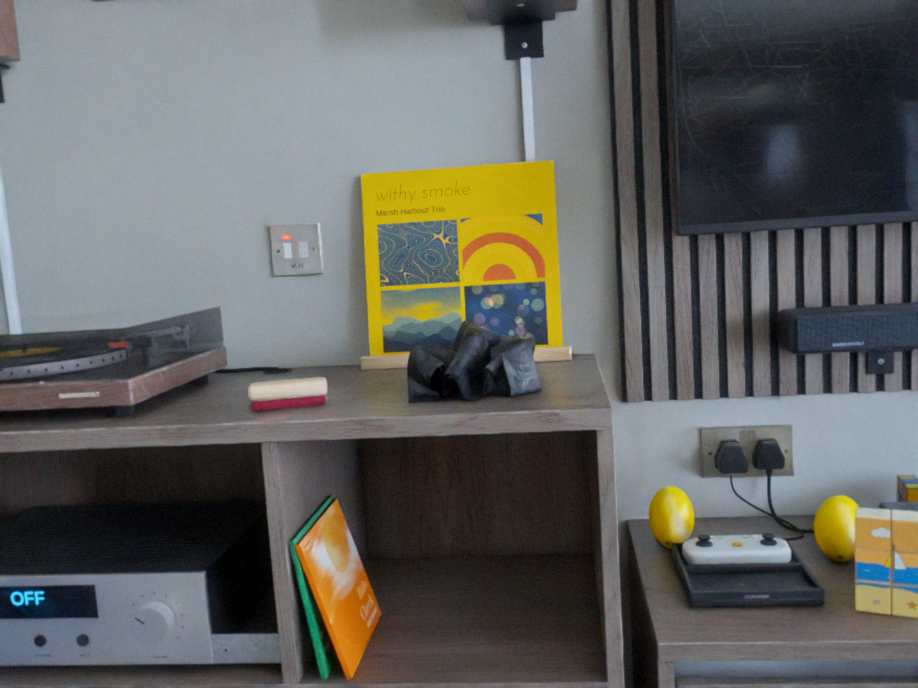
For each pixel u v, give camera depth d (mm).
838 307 1329
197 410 1152
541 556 1479
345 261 1470
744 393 1400
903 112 1248
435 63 1412
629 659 1509
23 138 1501
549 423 1013
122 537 1301
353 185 1452
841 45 1245
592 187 1412
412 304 1423
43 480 1567
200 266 1498
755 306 1380
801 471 1436
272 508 1073
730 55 1262
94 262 1517
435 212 1417
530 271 1401
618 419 1457
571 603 1286
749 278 1382
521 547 1491
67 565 1197
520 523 1485
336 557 1192
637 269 1392
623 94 1359
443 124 1424
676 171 1294
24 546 1289
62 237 1517
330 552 1177
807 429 1426
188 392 1305
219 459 1527
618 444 1462
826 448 1427
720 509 1459
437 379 1145
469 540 1499
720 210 1292
